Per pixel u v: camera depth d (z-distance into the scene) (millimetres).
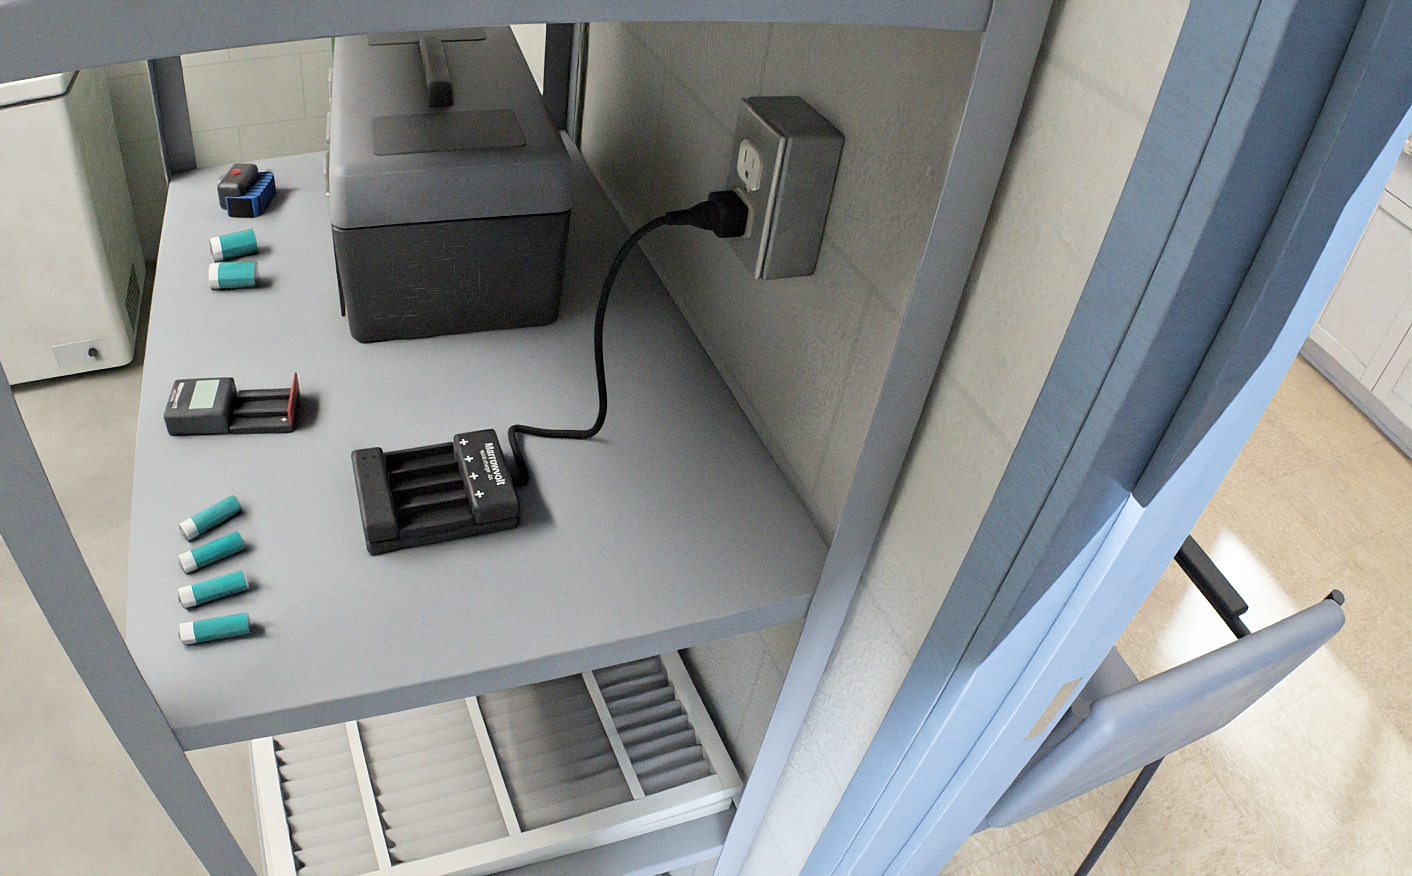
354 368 816
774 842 956
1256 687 990
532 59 1395
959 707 590
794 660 736
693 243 912
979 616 551
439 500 683
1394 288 2581
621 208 1101
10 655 1619
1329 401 2853
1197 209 356
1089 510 475
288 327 850
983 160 462
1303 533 2326
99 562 1827
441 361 836
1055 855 1585
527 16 339
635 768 996
